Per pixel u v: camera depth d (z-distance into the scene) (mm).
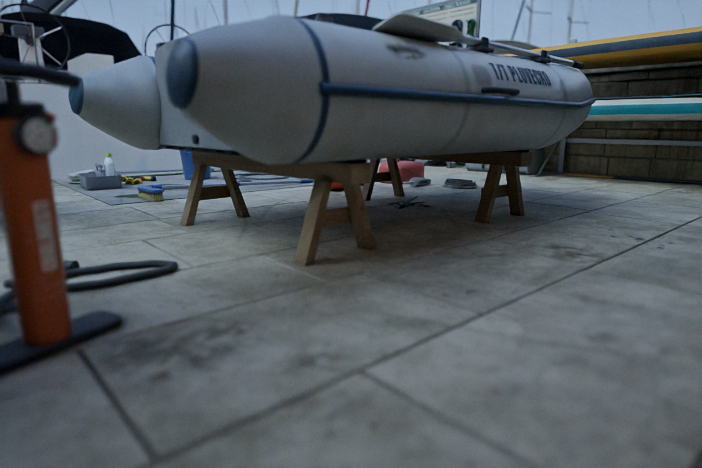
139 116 1927
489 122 1735
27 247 904
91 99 1860
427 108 1478
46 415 757
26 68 886
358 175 1541
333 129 1276
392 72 1362
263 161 1324
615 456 667
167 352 968
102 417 752
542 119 1977
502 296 1293
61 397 807
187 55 1098
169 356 951
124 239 1923
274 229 2119
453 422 748
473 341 1021
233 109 1143
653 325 1107
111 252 1725
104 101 1872
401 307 1213
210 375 880
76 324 1047
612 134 4376
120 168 5960
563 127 2140
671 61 3729
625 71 4235
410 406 785
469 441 698
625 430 724
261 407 780
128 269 1522
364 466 646
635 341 1024
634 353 970
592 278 1449
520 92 1818
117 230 2087
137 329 1075
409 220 2329
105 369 900
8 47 8641
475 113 1652
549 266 1572
